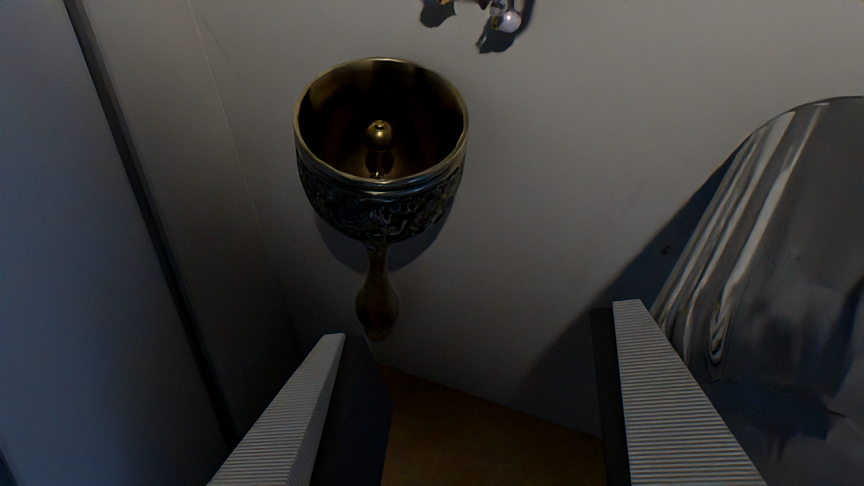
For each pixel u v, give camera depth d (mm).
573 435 312
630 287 270
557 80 255
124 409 345
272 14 327
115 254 338
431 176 248
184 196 363
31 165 308
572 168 265
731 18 213
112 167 335
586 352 294
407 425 339
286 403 71
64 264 321
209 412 380
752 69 215
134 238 344
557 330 299
